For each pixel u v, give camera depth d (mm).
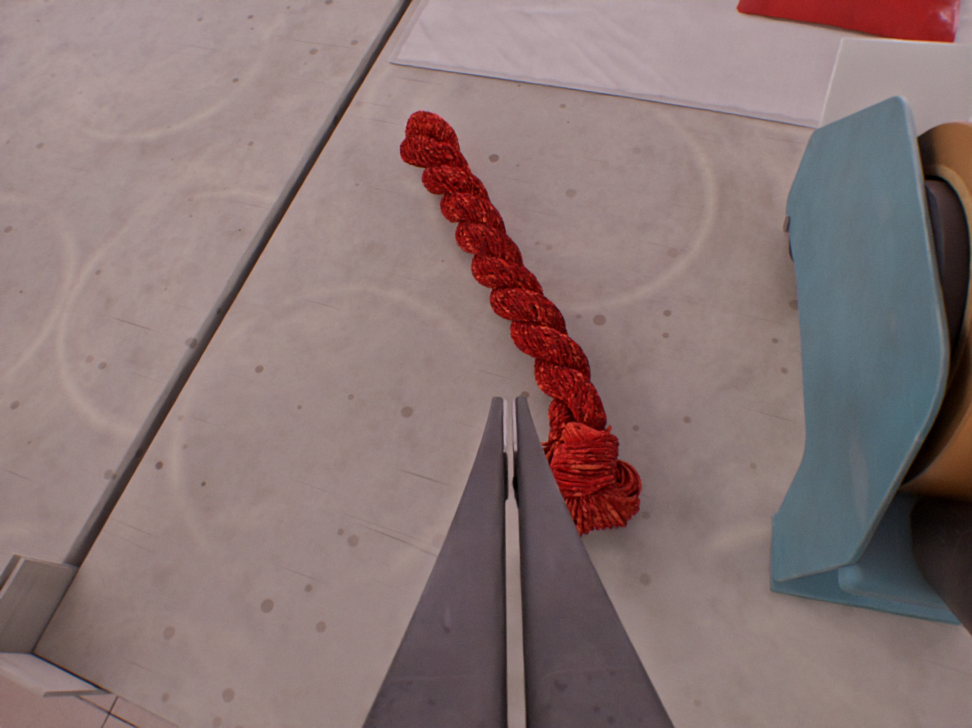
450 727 104
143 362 315
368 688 239
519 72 373
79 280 343
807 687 223
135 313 329
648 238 313
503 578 137
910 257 160
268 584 261
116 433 299
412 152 328
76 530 280
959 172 155
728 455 263
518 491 165
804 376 233
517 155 346
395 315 310
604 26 382
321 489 276
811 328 233
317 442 286
